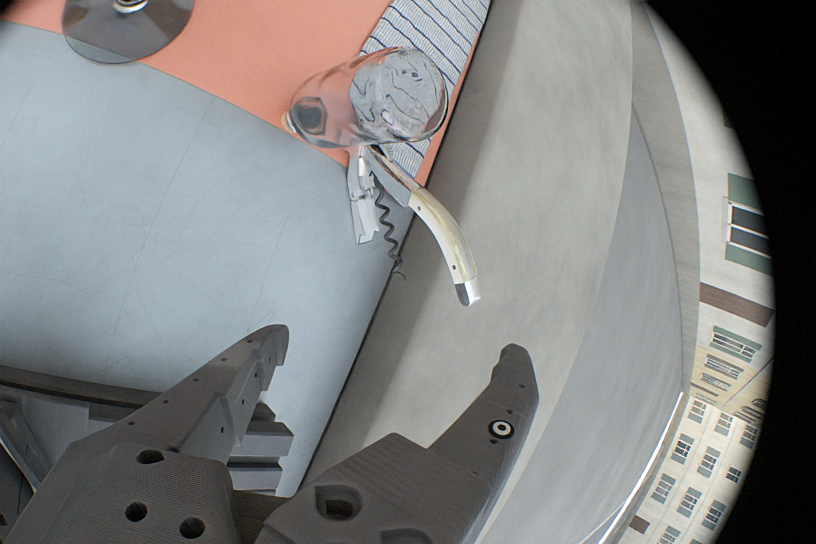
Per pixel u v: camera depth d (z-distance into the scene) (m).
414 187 0.197
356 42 0.214
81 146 0.157
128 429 0.072
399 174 0.204
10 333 0.160
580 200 0.329
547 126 0.272
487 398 0.079
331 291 0.259
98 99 0.153
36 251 0.159
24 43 0.117
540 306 0.326
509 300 0.295
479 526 0.054
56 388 0.168
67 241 0.167
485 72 0.254
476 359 0.290
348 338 0.277
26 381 0.158
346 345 0.278
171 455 0.052
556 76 0.266
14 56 0.117
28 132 0.138
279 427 0.226
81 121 0.153
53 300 0.171
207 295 0.217
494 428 0.070
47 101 0.138
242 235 0.218
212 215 0.206
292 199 0.227
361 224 0.246
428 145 0.262
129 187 0.178
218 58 0.178
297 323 0.252
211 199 0.203
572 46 0.274
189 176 0.193
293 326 0.252
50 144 0.147
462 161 0.255
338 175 0.238
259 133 0.205
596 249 0.376
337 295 0.262
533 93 0.253
